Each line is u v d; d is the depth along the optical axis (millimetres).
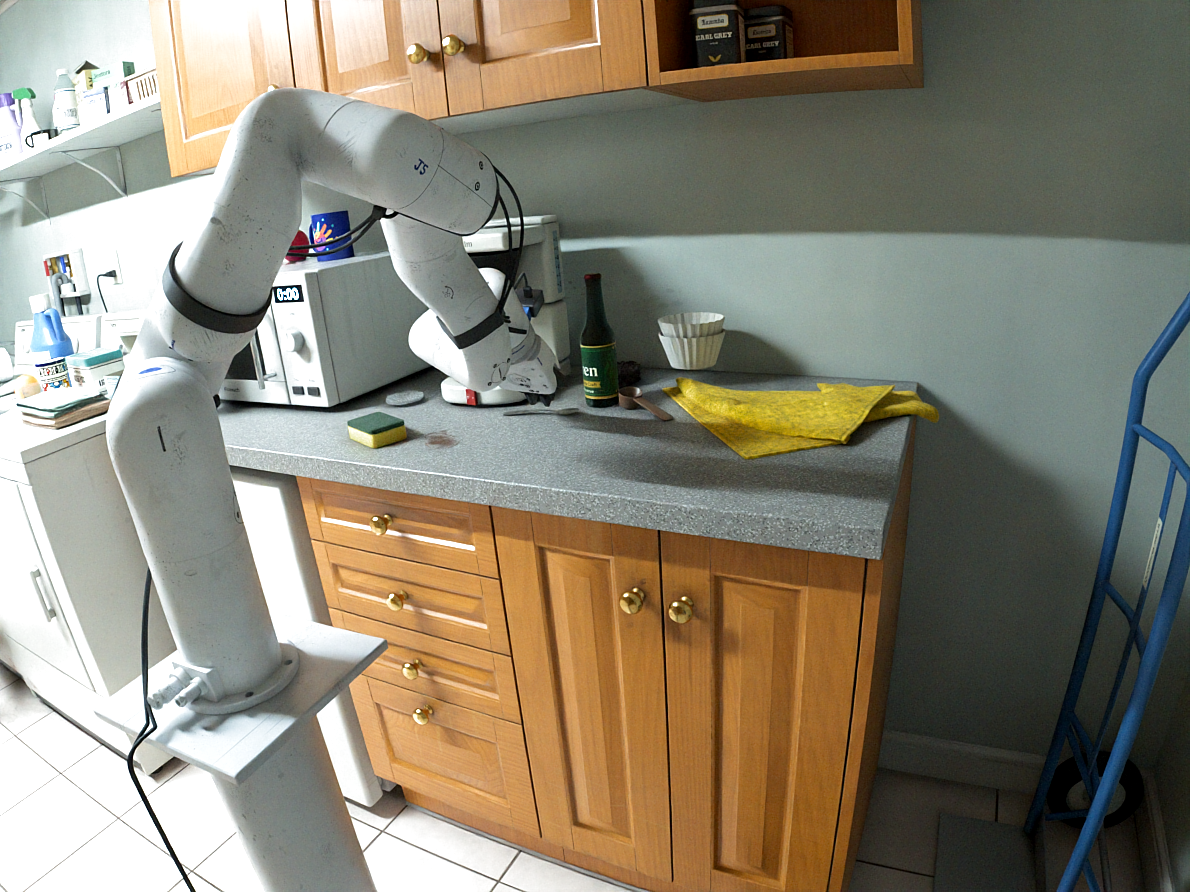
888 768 1584
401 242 772
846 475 924
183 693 617
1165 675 1237
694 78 983
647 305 1485
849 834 993
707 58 1028
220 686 642
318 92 621
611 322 1534
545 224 1356
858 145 1199
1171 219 1005
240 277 570
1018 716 1412
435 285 819
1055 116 1038
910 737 1539
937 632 1437
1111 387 1137
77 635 1528
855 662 895
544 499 976
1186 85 924
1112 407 1147
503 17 1073
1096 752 1048
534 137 1464
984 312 1199
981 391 1246
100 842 1478
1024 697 1393
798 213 1288
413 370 1594
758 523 847
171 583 606
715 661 996
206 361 588
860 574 852
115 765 1734
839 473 932
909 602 1444
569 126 1423
